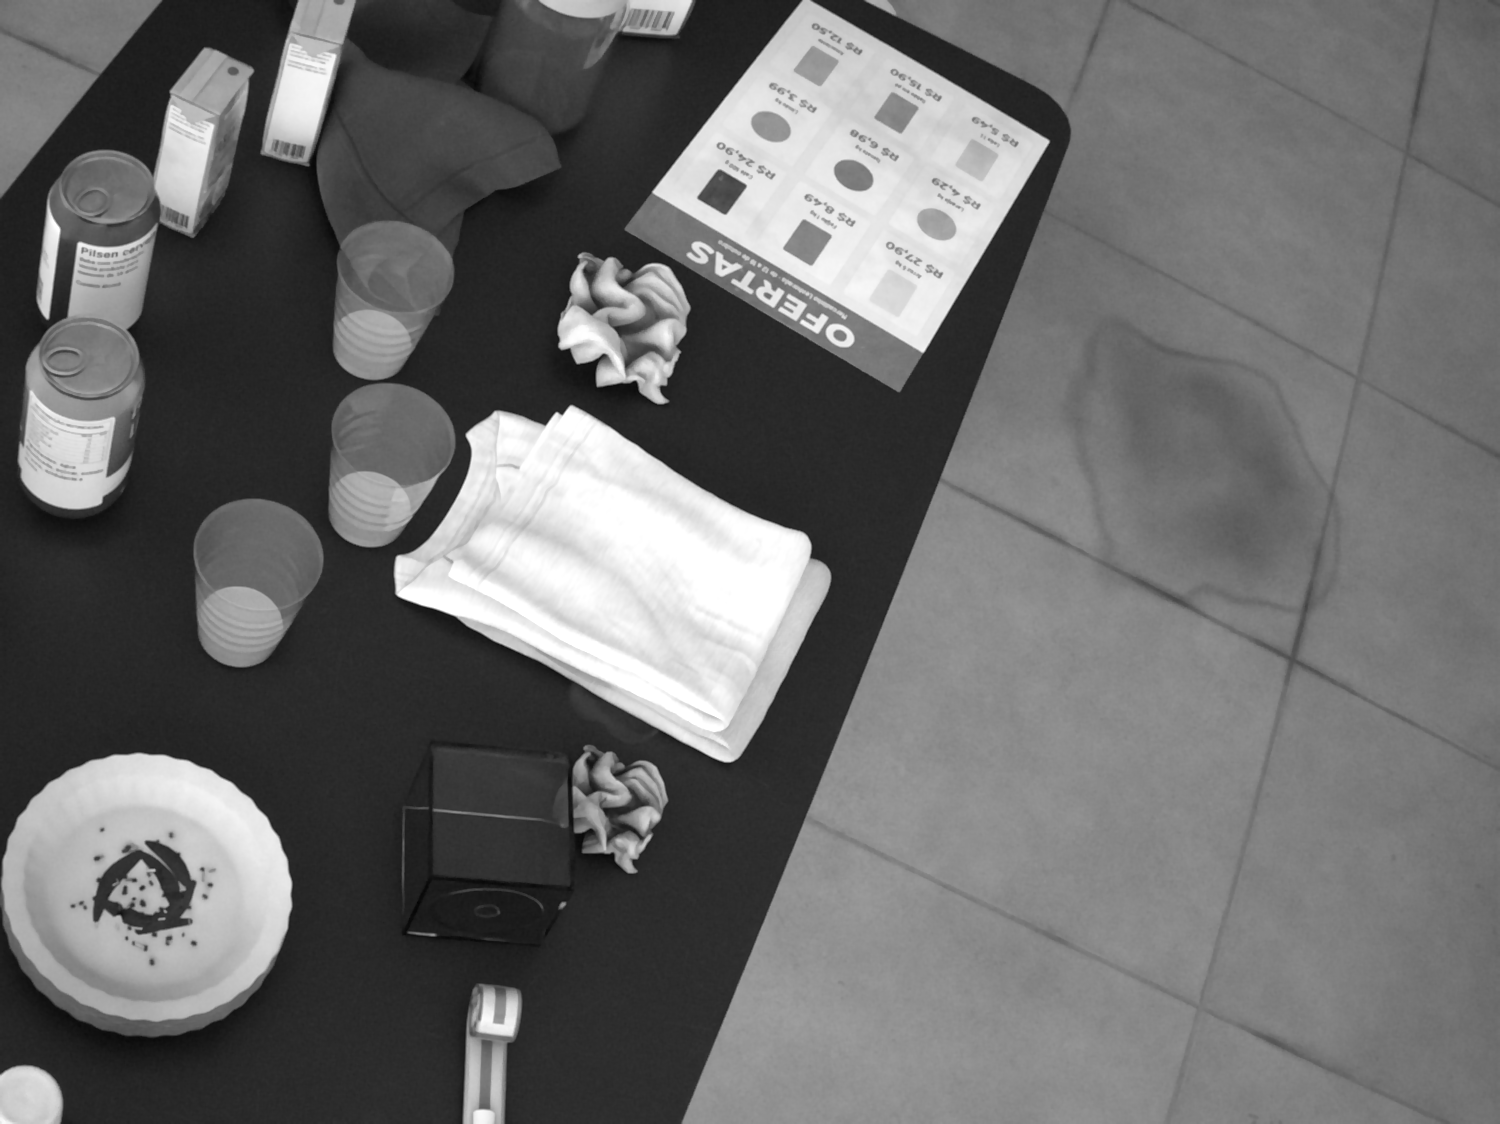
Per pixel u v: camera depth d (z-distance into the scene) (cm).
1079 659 244.1
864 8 174.6
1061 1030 221.1
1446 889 243.1
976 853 228.4
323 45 141.5
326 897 126.1
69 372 123.5
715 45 167.8
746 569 141.8
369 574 137.1
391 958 125.4
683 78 165.1
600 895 130.9
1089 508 254.9
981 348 160.0
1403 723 252.9
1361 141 302.5
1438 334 287.4
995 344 263.1
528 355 148.5
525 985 126.9
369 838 128.6
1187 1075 222.5
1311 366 277.0
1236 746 244.4
